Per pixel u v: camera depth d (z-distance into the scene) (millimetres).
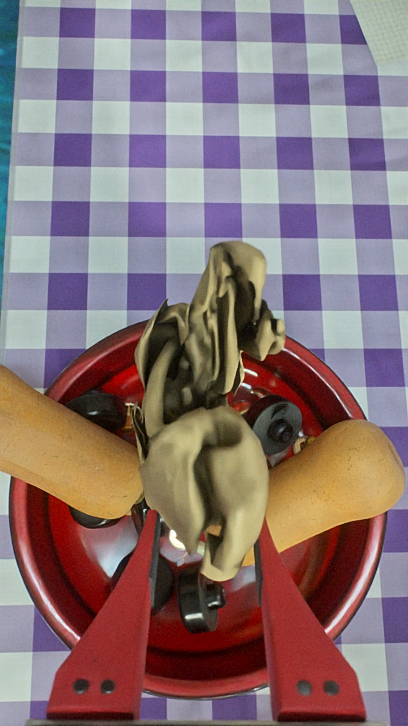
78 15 517
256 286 190
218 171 491
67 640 360
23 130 491
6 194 479
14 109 495
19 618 412
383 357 464
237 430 186
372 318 471
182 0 525
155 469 198
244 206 486
